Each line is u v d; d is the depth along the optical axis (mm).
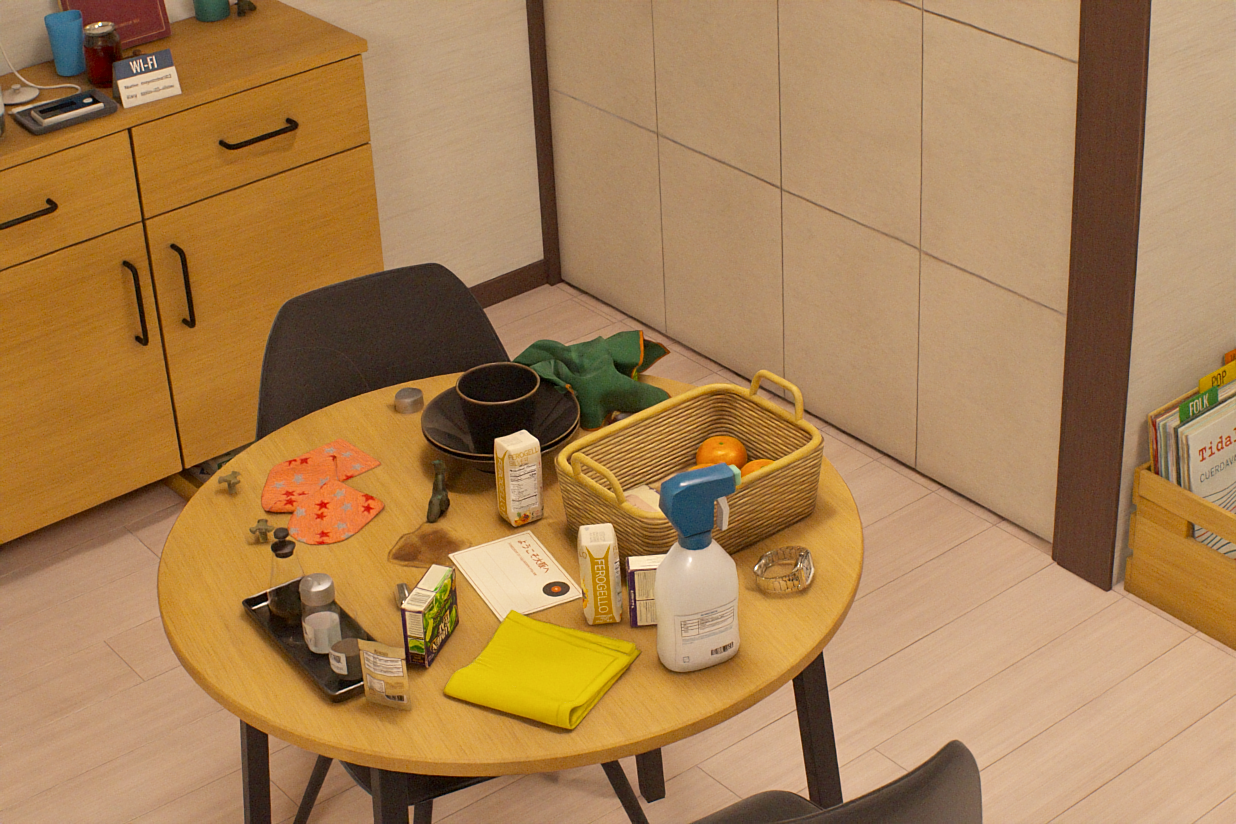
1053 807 3096
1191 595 3427
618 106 4257
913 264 3716
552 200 4551
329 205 3793
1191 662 3370
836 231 3852
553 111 4446
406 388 2761
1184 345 3443
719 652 2243
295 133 3695
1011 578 3606
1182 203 3298
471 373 2625
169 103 3516
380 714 2214
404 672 2194
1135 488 3453
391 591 2406
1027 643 3446
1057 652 3420
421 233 4401
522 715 2189
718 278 4186
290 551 2317
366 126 3781
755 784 3190
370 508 2543
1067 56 3259
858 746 3251
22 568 3802
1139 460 3479
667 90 4111
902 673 3401
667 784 3202
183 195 3602
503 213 4514
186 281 3621
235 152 3634
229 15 3859
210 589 2427
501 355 2850
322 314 2758
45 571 3788
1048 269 3453
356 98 3746
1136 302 3313
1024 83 3353
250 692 2257
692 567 2190
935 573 3634
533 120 4473
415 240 4398
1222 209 3375
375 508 2544
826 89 3741
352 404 2775
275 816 3184
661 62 4095
